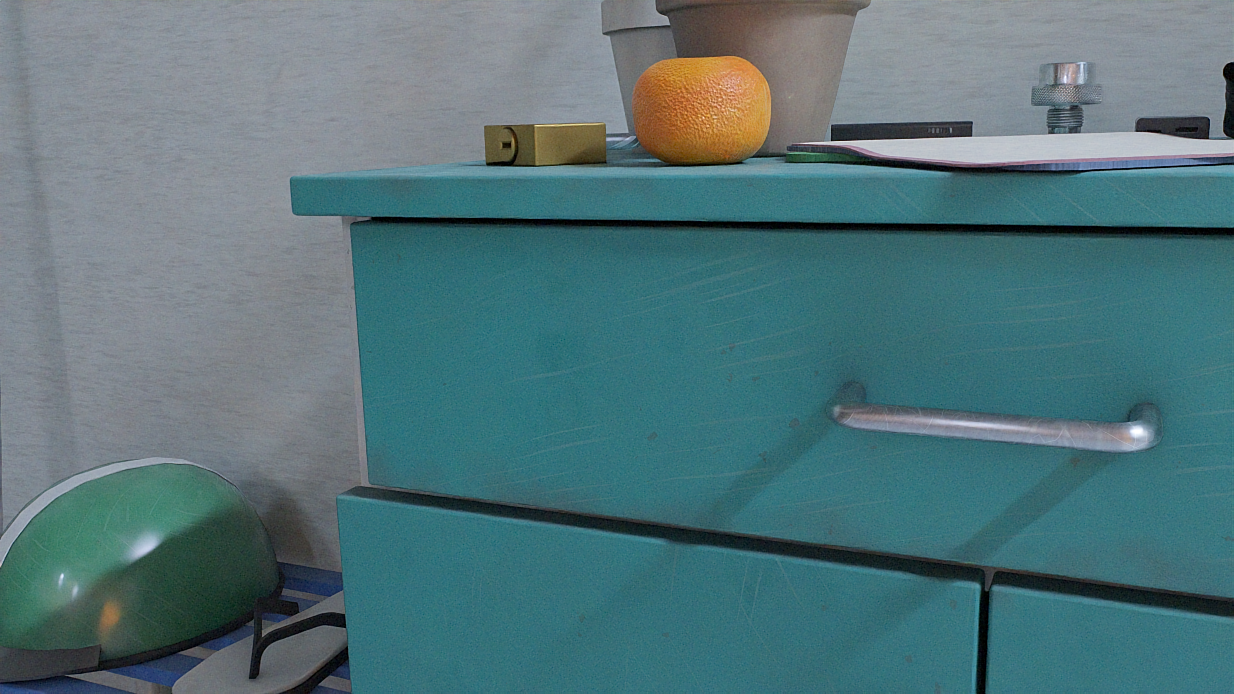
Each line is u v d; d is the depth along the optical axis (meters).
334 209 0.497
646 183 0.434
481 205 0.466
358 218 0.527
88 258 1.172
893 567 0.434
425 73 0.962
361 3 0.975
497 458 0.494
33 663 0.878
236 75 1.047
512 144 0.546
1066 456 0.394
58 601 0.889
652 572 0.473
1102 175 0.367
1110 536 0.393
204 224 1.098
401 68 0.971
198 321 1.125
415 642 0.534
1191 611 0.389
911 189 0.393
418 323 0.498
